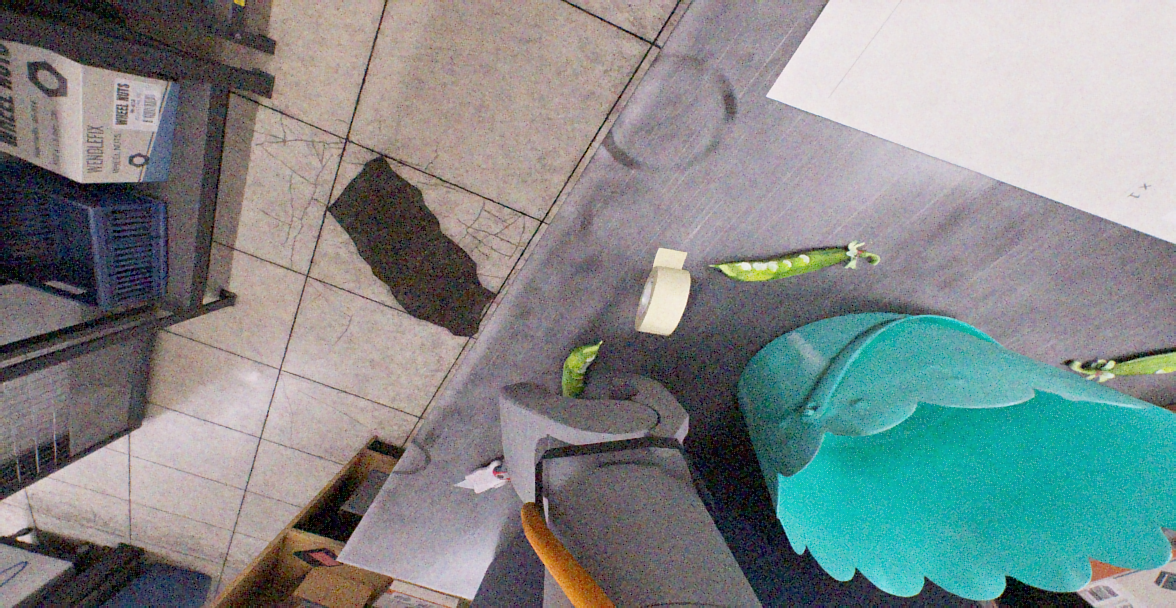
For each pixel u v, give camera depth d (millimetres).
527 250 1198
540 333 301
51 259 1200
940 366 183
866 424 169
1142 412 178
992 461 264
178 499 2172
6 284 1118
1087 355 266
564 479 164
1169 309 245
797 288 262
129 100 840
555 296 283
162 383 1681
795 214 237
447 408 353
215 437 1843
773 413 225
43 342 1150
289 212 1209
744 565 223
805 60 197
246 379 1617
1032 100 197
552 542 121
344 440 1762
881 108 204
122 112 844
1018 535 234
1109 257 232
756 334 283
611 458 169
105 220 956
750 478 307
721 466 308
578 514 137
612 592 101
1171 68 185
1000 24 183
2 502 2394
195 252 1139
